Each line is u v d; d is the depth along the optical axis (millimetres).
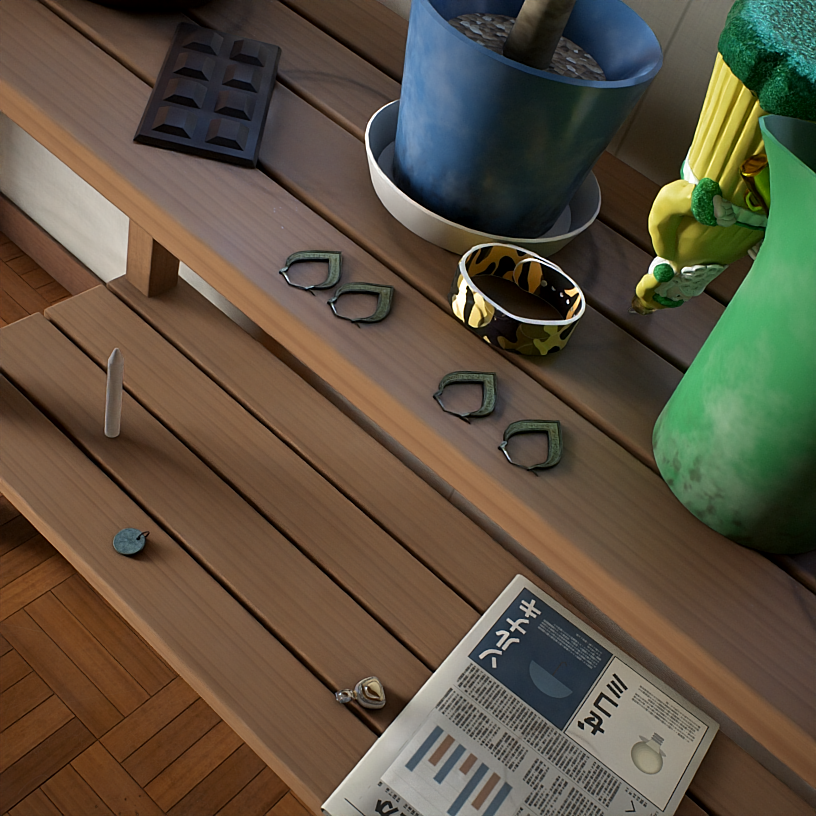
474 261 490
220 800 862
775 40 372
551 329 460
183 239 473
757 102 381
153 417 874
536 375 466
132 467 831
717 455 404
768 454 385
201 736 896
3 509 1000
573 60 503
